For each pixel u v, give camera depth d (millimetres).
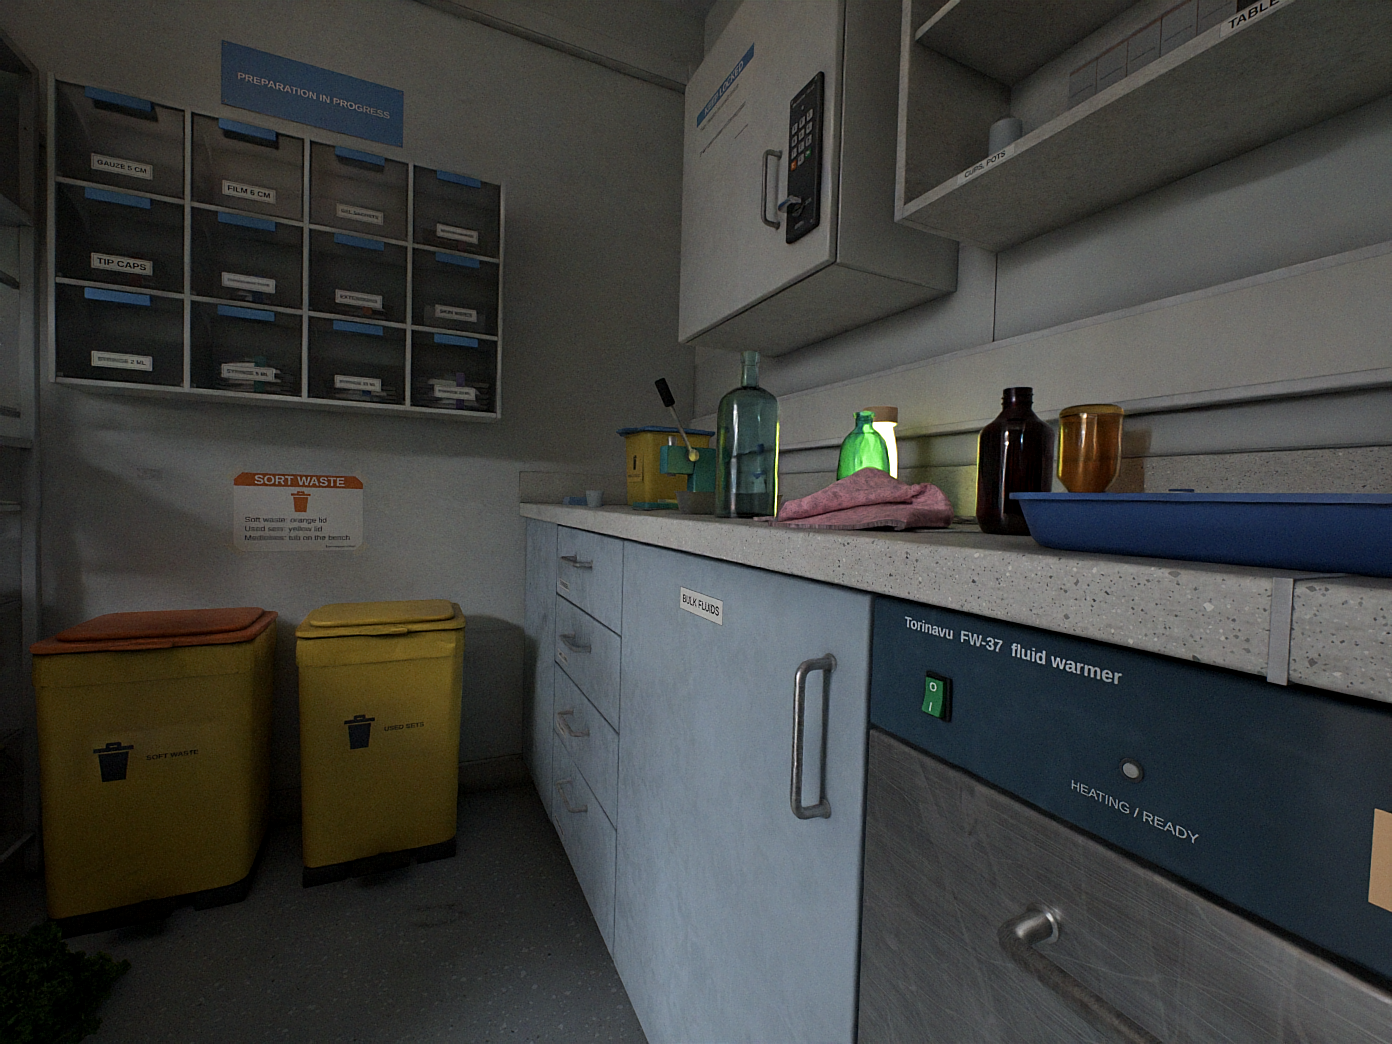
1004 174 771
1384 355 581
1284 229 677
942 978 400
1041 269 940
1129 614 280
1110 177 770
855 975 480
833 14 956
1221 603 248
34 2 1353
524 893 1373
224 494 1541
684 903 771
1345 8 503
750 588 632
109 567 1450
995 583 344
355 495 1667
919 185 907
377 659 1394
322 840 1371
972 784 381
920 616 421
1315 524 258
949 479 1083
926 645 416
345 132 1619
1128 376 790
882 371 1207
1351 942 227
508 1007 1066
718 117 1314
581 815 1230
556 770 1440
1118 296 836
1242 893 257
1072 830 326
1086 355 840
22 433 1335
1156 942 286
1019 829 351
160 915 1186
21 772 1371
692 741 756
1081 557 312
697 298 1401
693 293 1421
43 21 1360
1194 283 755
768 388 1656
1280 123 653
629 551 980
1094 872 312
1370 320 590
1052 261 924
